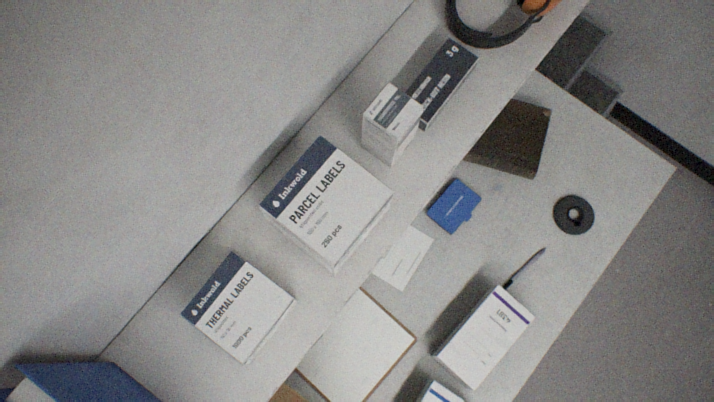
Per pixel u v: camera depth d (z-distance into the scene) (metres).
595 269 1.362
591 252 1.372
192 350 0.865
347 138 0.948
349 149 0.943
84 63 0.440
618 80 2.231
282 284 0.889
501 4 1.009
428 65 0.941
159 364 0.860
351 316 1.328
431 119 0.921
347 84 0.971
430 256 1.366
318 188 0.812
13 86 0.398
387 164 0.931
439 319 1.331
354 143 0.946
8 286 0.550
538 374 2.172
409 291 1.346
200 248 0.902
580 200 1.389
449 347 1.239
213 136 0.704
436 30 0.996
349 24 0.835
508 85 0.973
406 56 0.984
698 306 2.238
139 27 0.465
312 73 0.839
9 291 0.557
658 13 1.863
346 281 0.891
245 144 0.803
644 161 1.428
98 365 0.795
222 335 0.807
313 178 0.816
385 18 0.949
